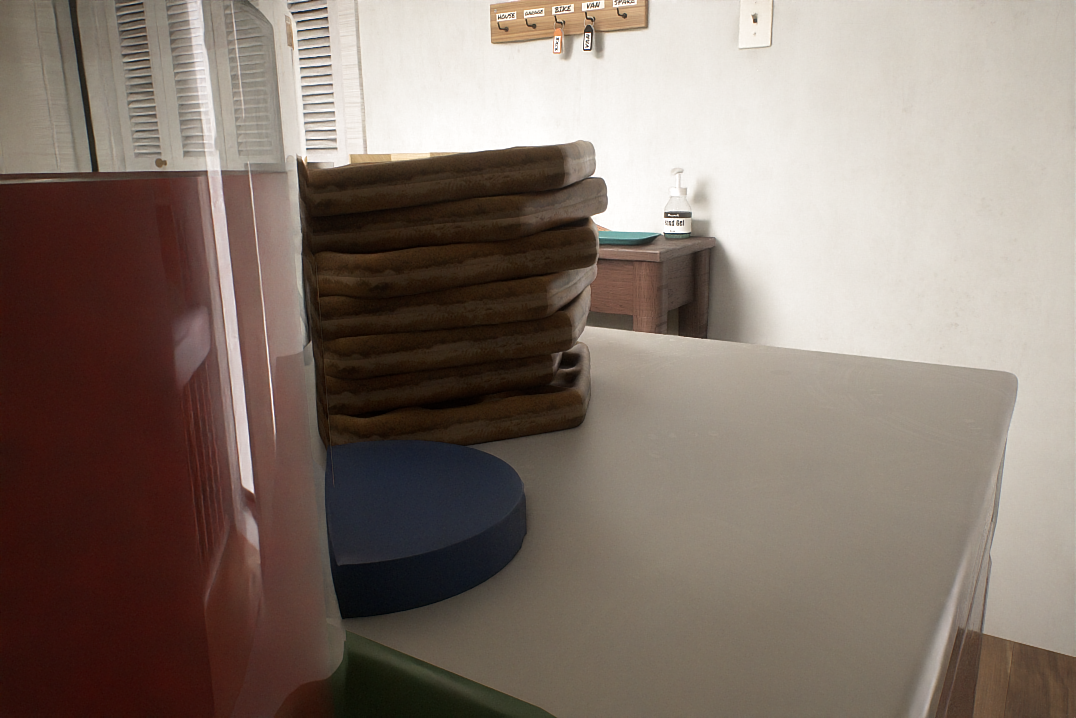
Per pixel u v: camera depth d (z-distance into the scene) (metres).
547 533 0.278
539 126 2.034
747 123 1.761
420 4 2.149
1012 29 1.475
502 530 0.252
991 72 1.505
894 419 0.389
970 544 0.271
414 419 0.352
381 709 0.174
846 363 0.493
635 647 0.213
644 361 0.506
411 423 0.351
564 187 0.380
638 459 0.344
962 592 0.248
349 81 2.313
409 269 0.334
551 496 0.308
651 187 1.909
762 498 0.303
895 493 0.306
